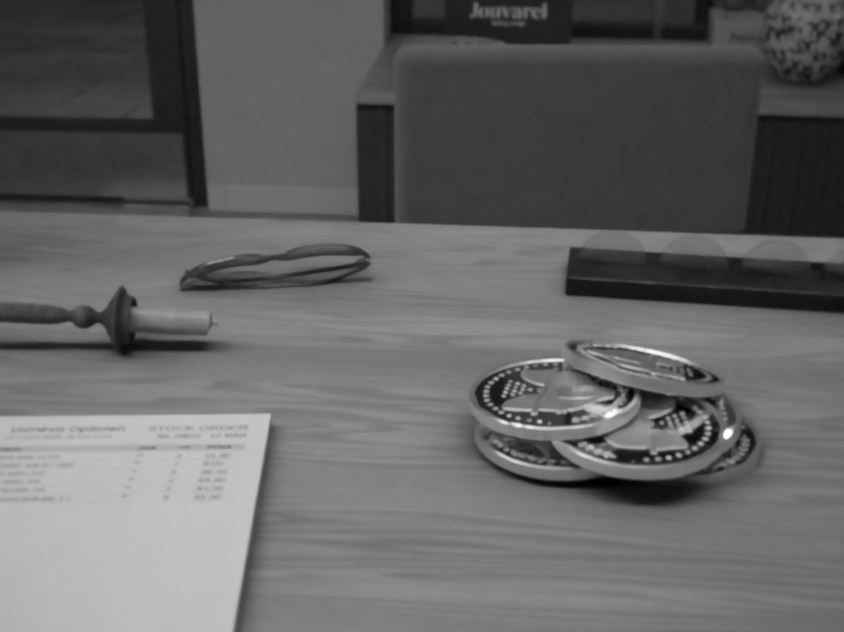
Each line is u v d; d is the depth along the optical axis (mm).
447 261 846
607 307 771
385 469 585
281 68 3036
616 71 1216
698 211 1283
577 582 501
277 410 641
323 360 698
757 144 2472
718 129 1244
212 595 480
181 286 794
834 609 483
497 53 1211
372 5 2946
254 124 3106
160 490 552
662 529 537
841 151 2462
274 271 828
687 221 1288
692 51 1215
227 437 598
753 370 686
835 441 610
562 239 888
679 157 1256
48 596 478
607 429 567
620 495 564
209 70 3055
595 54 1212
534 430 563
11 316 693
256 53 3025
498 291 795
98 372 682
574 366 609
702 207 1281
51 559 502
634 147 1251
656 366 620
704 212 1283
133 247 871
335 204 3169
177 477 563
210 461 577
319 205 3174
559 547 525
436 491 567
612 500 560
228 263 786
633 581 502
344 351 709
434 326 743
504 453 580
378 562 514
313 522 542
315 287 801
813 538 530
